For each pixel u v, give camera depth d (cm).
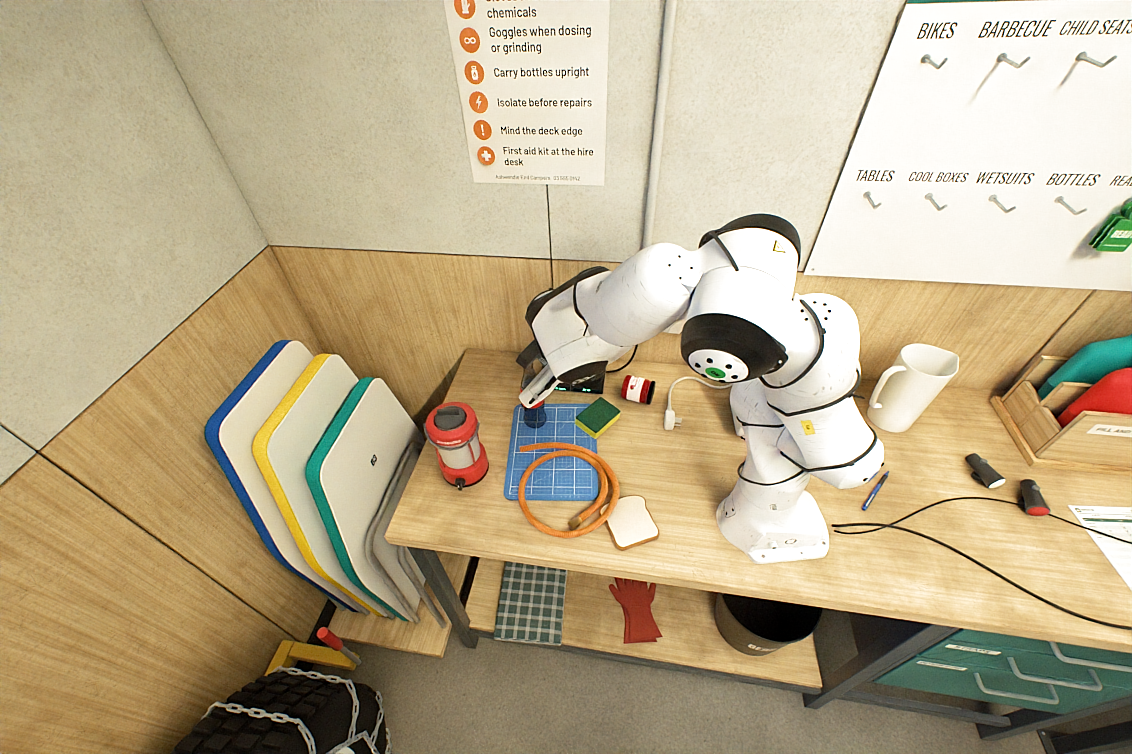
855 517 104.0
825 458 71.6
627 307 62.2
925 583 93.7
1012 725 137.2
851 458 70.3
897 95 84.7
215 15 94.9
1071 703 115.3
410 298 139.0
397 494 155.1
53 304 85.7
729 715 155.6
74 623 93.9
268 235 131.4
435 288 134.8
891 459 113.6
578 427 124.6
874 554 98.2
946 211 96.9
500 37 89.3
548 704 160.1
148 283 102.1
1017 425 116.0
